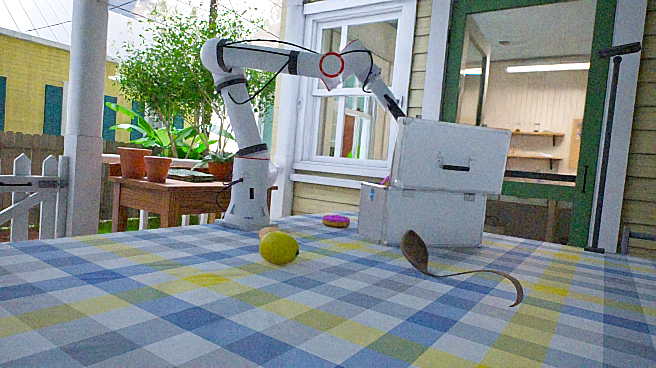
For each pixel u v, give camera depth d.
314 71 1.300
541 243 1.532
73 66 1.875
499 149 1.234
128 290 0.661
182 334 0.520
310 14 3.091
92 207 1.944
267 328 0.560
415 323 0.625
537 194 2.249
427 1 2.612
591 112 2.111
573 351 0.572
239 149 1.466
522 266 1.100
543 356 0.547
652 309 0.806
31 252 0.831
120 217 1.975
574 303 0.801
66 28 12.368
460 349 0.546
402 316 0.650
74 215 1.881
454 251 1.229
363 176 2.866
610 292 0.908
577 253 1.380
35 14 11.891
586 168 2.093
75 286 0.658
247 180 1.298
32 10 11.958
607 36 2.075
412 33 2.635
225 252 0.971
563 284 0.943
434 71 2.553
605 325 0.690
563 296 0.844
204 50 1.328
